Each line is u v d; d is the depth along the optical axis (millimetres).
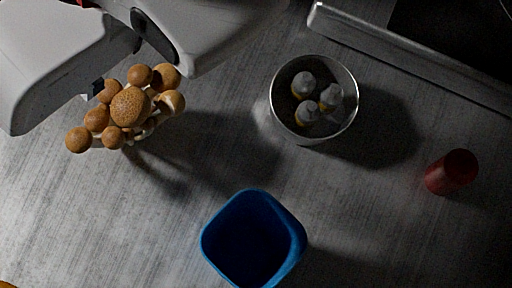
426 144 726
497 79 678
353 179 714
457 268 706
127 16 403
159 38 396
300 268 694
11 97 437
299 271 694
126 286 679
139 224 690
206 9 393
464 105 736
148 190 696
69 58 435
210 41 392
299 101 706
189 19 390
